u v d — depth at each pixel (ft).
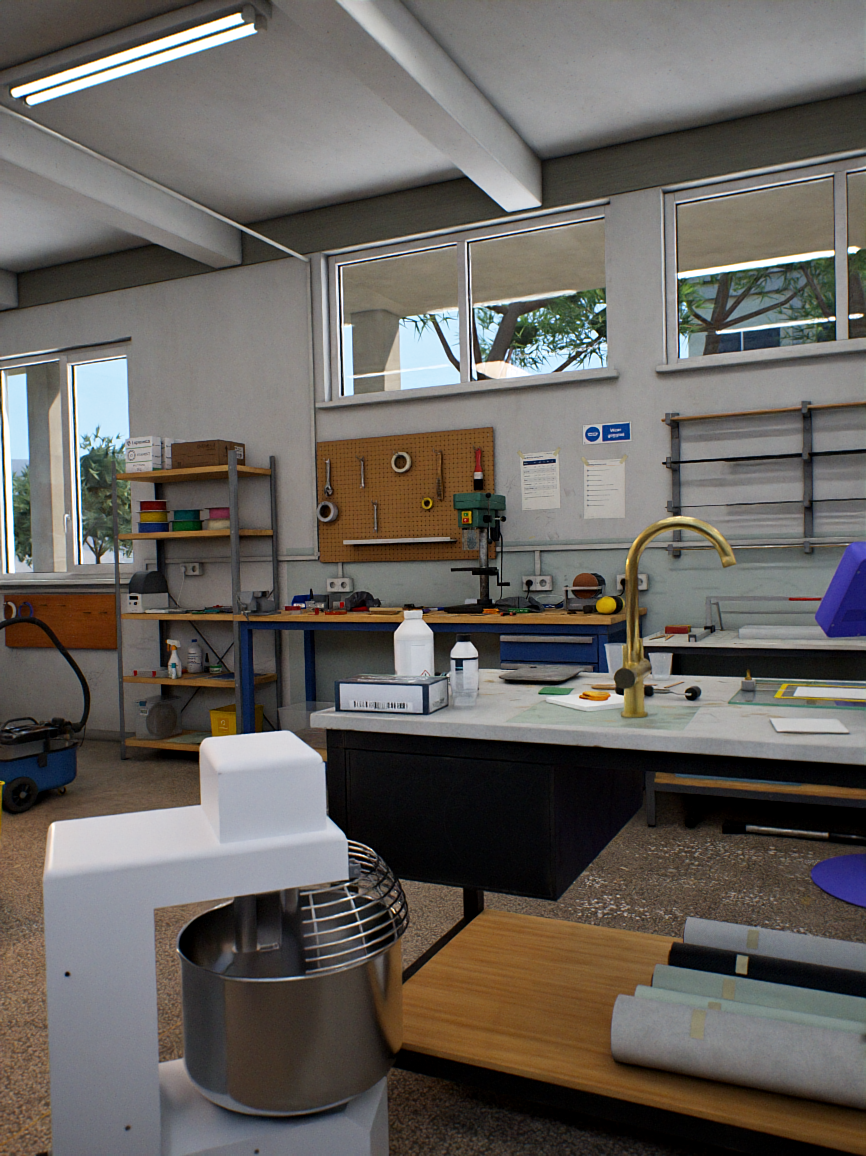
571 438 15.746
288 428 18.189
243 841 5.084
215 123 14.128
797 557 14.275
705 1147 6.088
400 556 17.142
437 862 6.210
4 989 8.609
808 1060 5.473
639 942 7.883
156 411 19.596
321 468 17.811
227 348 18.752
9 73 12.388
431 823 6.219
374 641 17.522
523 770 5.924
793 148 14.067
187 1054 5.275
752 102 13.891
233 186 16.531
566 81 13.131
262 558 18.494
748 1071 5.588
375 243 17.282
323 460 17.785
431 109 12.271
